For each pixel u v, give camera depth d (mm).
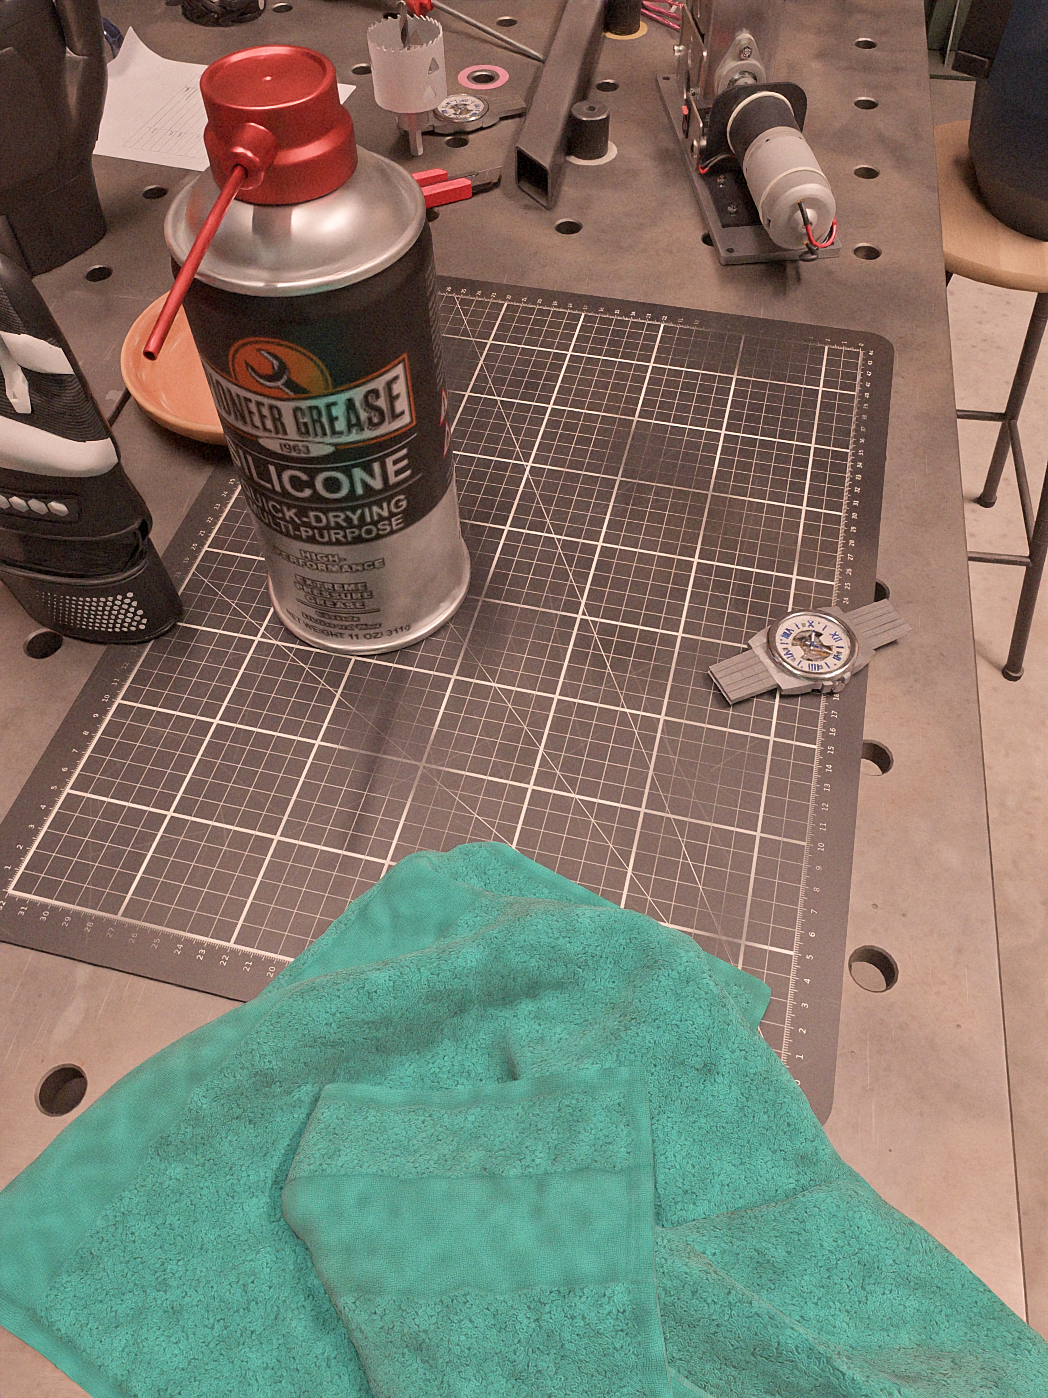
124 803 466
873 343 640
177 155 786
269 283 352
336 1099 372
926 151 770
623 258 701
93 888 442
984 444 1827
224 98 335
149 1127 367
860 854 448
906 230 713
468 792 466
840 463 580
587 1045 375
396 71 713
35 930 432
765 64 744
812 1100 388
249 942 427
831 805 458
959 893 437
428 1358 317
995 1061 398
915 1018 408
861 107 823
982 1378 300
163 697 498
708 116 770
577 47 809
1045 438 1833
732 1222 338
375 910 420
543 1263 320
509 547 549
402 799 464
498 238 717
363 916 421
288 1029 372
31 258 692
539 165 765
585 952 386
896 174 753
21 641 523
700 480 575
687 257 700
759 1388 301
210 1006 416
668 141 785
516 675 502
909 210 727
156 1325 350
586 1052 373
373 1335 324
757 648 498
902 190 741
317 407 391
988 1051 400
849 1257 325
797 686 484
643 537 551
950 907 434
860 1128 385
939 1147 381
